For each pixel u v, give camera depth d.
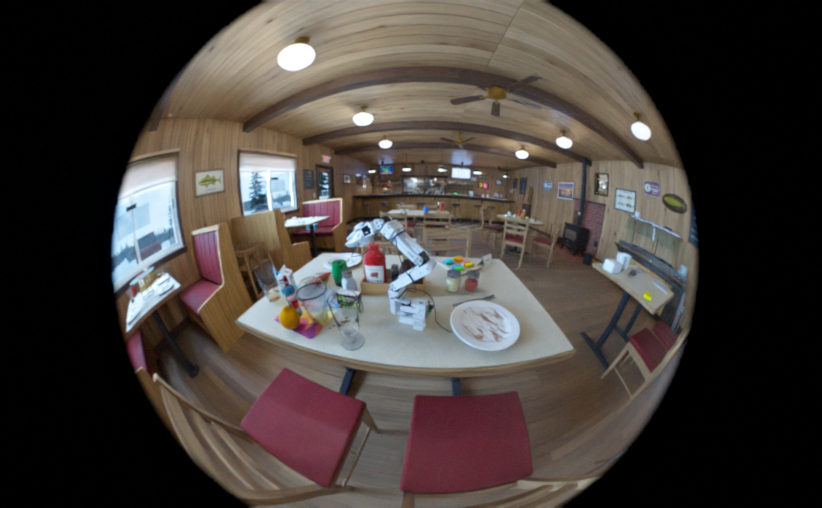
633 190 1.186
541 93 0.993
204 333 0.933
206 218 1.276
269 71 0.659
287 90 1.142
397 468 0.428
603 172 2.007
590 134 1.302
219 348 0.872
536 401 0.664
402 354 0.400
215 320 0.838
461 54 0.833
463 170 8.000
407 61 1.036
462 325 0.476
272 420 0.317
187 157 0.678
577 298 1.602
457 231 1.340
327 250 3.407
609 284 1.732
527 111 1.633
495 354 0.374
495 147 4.028
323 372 0.991
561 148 2.450
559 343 0.352
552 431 0.413
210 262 1.062
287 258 1.933
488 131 2.686
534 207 5.695
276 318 0.481
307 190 3.699
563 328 1.208
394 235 0.419
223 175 1.401
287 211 3.046
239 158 1.610
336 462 0.247
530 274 2.361
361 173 7.240
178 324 0.723
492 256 3.117
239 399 0.556
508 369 0.333
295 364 1.006
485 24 0.342
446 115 2.461
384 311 0.565
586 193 2.827
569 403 0.530
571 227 3.145
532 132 2.334
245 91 0.750
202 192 1.113
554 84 0.753
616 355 0.616
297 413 0.383
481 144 3.993
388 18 0.403
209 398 0.399
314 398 0.464
